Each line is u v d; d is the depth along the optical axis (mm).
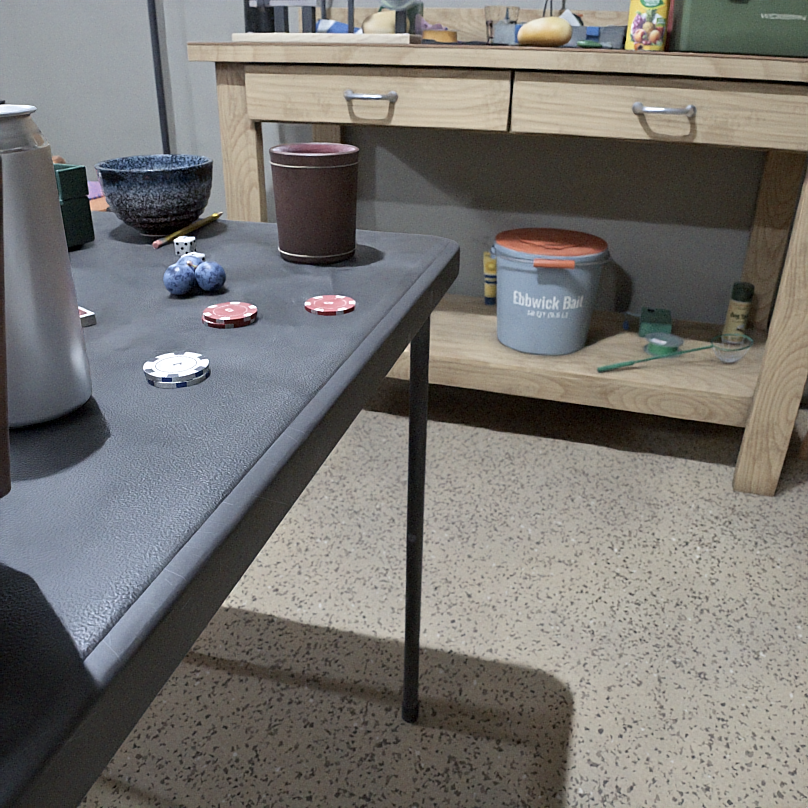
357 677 1157
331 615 1282
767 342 1523
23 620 259
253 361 474
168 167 811
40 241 352
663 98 1351
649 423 1956
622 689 1142
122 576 283
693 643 1232
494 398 2076
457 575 1385
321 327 532
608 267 2098
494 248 1784
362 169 2184
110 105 2330
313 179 641
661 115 1364
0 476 267
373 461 1755
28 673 237
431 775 1001
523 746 1045
